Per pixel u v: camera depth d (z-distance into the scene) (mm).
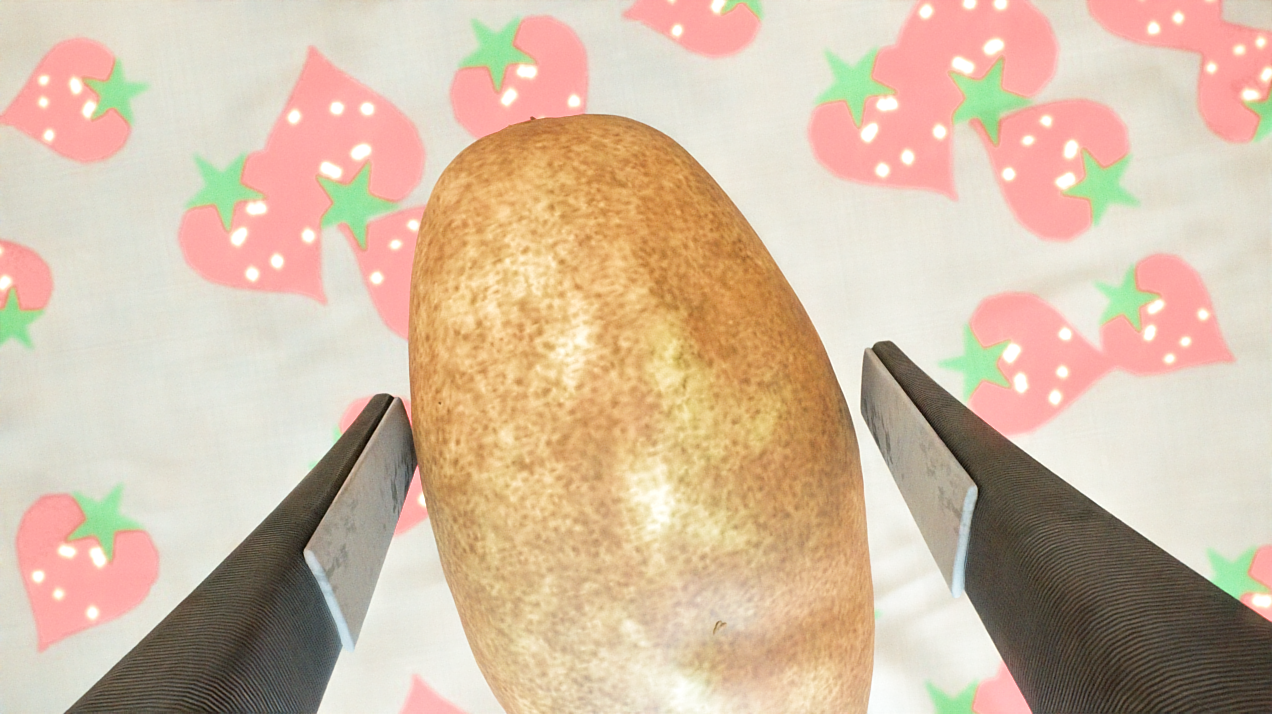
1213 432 254
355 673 257
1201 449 254
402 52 255
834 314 254
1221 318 253
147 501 257
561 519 85
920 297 254
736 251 96
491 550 90
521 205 90
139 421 257
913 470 88
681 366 85
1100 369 254
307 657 74
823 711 100
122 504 257
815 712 99
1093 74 253
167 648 63
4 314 257
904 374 94
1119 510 254
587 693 90
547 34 254
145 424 257
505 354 86
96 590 257
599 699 90
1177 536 254
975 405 254
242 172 256
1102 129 253
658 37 254
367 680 257
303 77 255
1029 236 254
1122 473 254
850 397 255
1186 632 53
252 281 256
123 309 256
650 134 102
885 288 254
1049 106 253
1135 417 254
